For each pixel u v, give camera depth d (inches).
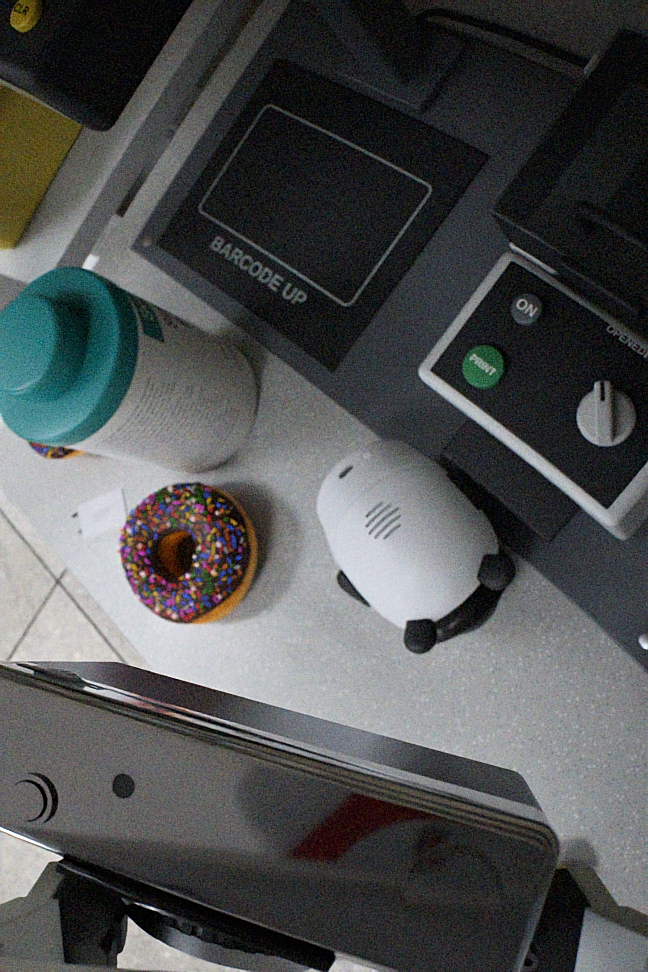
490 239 17.43
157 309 18.90
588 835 16.58
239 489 22.36
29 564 78.14
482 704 18.20
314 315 20.41
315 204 20.23
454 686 18.63
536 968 4.81
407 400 18.98
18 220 27.10
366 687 20.07
